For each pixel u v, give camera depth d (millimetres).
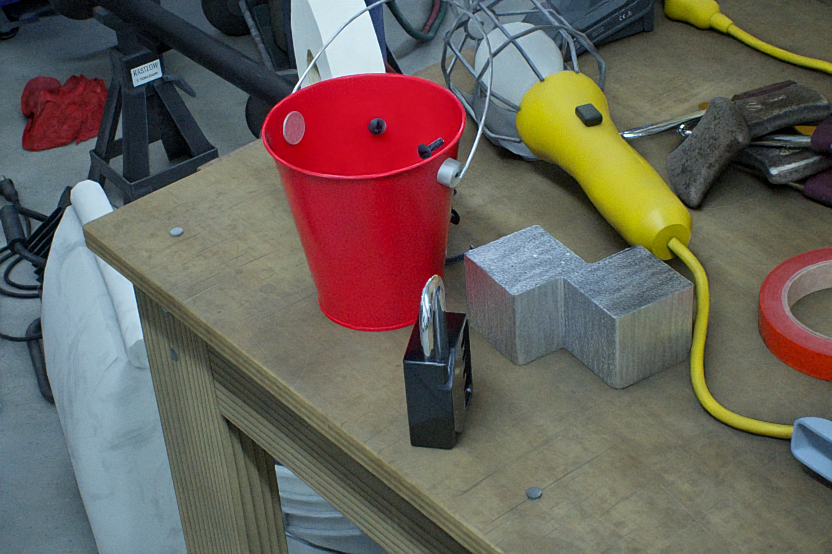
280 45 3151
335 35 1009
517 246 972
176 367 1143
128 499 1932
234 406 1093
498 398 942
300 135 1001
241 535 1186
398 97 1009
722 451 894
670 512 860
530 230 984
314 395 955
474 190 1116
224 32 3261
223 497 1177
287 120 989
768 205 1077
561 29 1109
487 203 1102
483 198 1107
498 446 910
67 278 2010
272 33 3234
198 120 3028
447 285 1032
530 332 955
